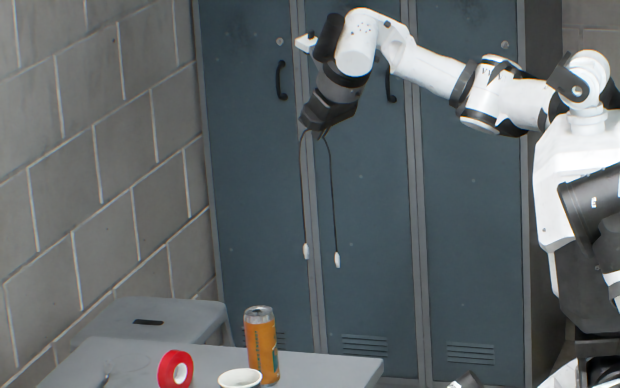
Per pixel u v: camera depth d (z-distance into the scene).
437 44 3.800
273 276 4.193
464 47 3.787
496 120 2.698
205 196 4.171
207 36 3.937
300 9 3.845
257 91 3.970
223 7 3.891
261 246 4.162
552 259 2.339
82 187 3.467
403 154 3.949
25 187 3.208
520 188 3.914
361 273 4.124
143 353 2.800
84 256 3.509
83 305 3.526
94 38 3.446
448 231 4.011
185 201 4.045
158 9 3.763
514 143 3.864
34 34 3.172
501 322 4.085
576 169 2.213
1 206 3.116
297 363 2.739
